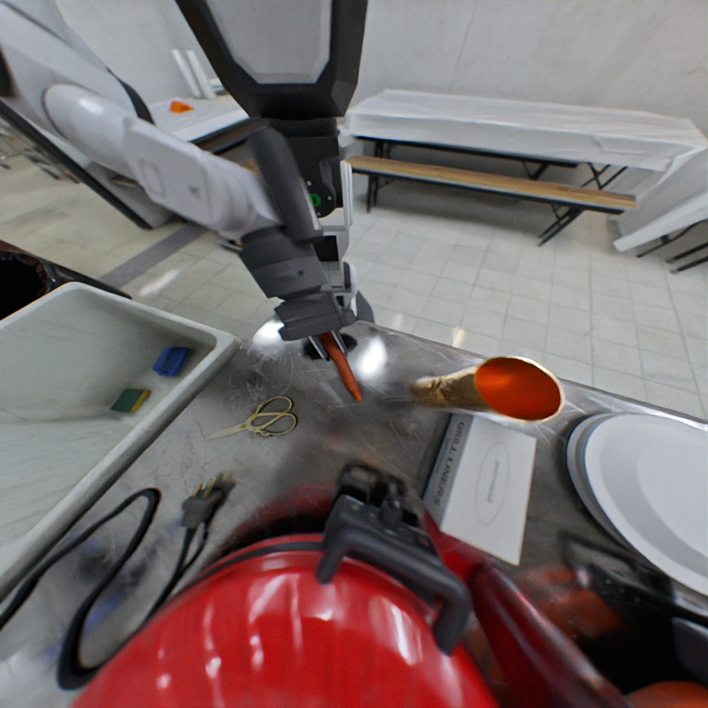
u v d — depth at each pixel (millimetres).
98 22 1226
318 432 268
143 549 212
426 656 126
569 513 227
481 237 1858
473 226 1944
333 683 114
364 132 1558
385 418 276
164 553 210
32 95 170
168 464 250
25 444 416
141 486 239
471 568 205
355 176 2455
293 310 239
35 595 196
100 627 186
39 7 168
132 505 230
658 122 1329
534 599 195
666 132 1237
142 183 166
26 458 386
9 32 151
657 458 221
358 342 335
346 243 533
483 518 184
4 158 2490
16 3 159
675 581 201
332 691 113
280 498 233
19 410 478
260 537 217
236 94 266
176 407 348
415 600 152
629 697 155
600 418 264
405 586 160
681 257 1626
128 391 642
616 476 221
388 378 305
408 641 129
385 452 256
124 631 185
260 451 257
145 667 121
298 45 217
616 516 209
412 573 137
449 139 1445
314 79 245
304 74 238
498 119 1357
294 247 194
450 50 1573
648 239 1527
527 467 204
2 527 274
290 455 254
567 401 288
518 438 217
